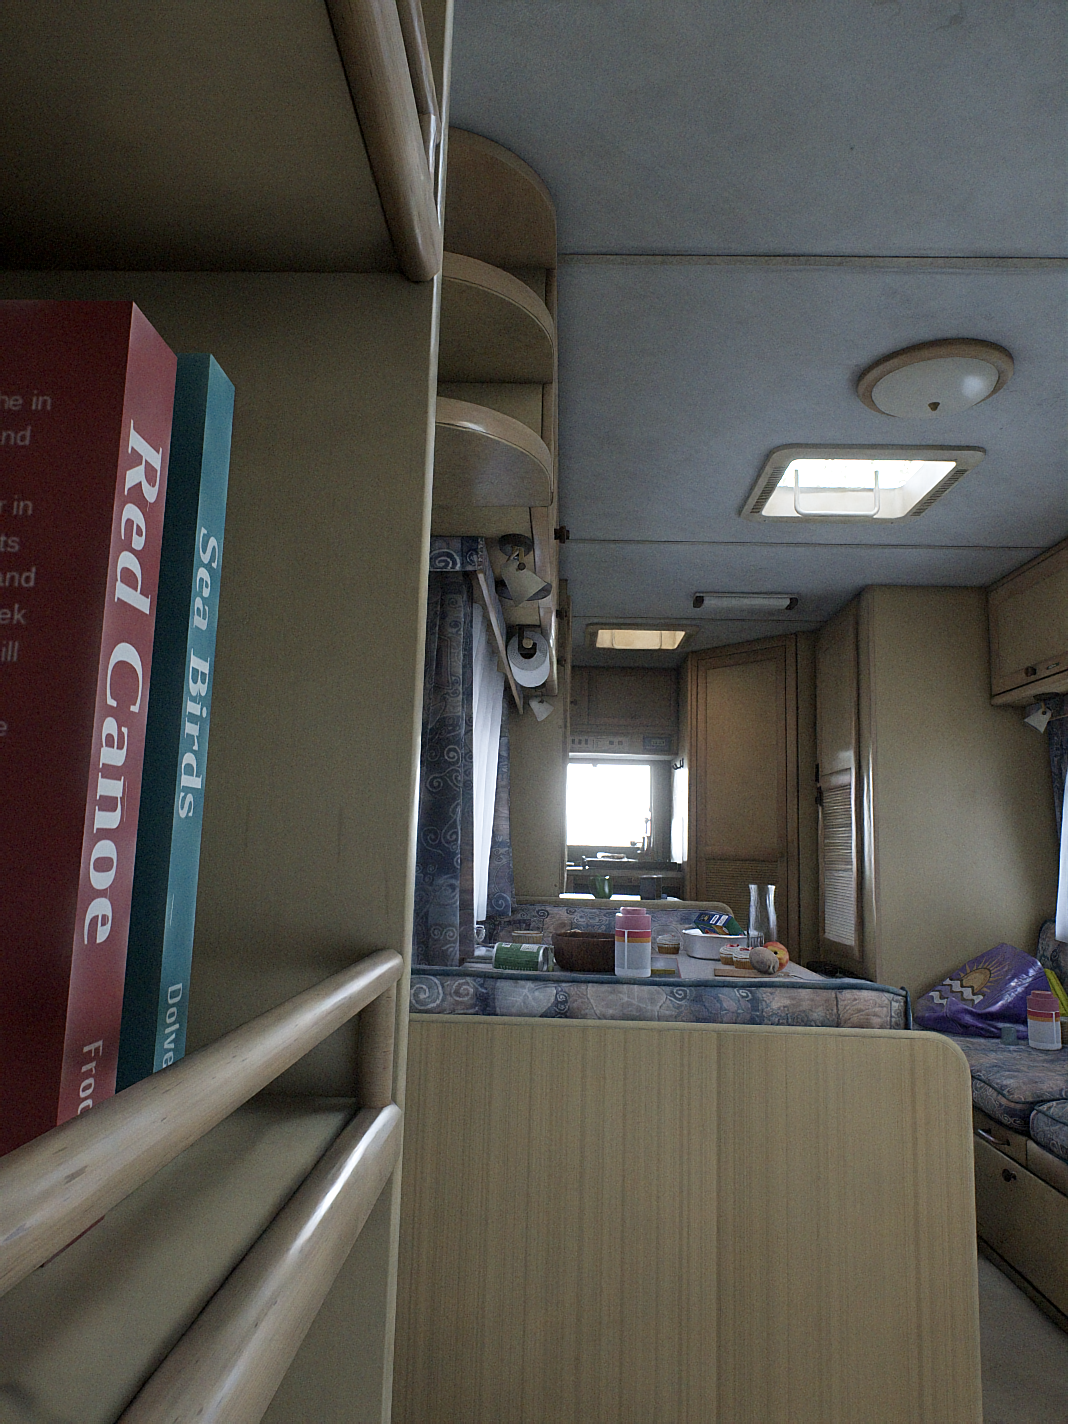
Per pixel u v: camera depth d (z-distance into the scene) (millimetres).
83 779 191
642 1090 1368
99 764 195
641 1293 1330
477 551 1660
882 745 3317
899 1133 1350
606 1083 1371
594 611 3891
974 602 3377
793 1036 1372
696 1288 1329
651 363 1904
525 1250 1343
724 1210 1342
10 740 193
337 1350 295
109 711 199
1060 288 1618
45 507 199
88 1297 167
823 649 3909
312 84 259
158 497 220
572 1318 1329
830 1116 1356
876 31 1125
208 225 320
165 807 248
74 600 196
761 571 3278
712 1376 1313
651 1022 1388
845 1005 1396
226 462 280
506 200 1402
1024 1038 2756
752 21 1117
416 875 1645
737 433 2210
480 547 1660
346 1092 305
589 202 1436
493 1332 1329
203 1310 168
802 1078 1364
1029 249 1517
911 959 3213
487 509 1532
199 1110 135
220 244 330
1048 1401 1750
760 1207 1341
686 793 4604
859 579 3339
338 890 314
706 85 1211
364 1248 298
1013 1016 2789
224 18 239
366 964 269
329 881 315
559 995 1410
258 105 267
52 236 328
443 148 355
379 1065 291
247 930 313
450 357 1462
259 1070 162
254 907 314
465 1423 1314
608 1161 1356
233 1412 146
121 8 237
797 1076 1364
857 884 3390
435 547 1662
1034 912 3223
